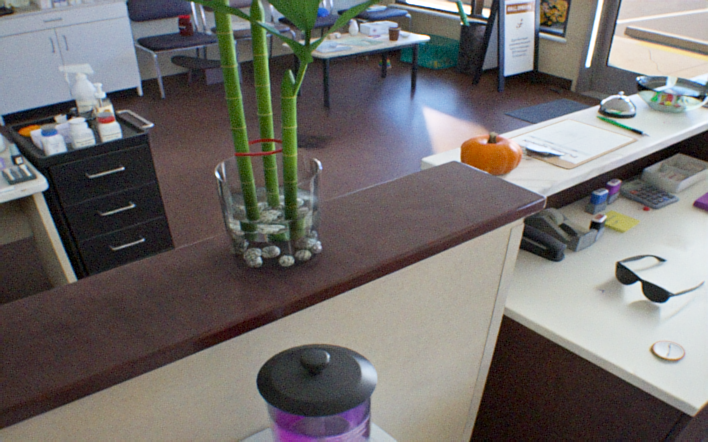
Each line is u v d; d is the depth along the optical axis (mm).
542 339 1150
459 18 4957
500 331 1233
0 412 459
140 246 2065
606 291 1231
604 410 1108
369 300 721
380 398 876
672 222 1484
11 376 494
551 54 4529
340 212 759
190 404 627
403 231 721
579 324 1139
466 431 1174
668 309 1178
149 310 583
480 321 932
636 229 1452
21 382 489
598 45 4303
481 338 969
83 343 537
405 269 731
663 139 1293
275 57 5238
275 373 568
